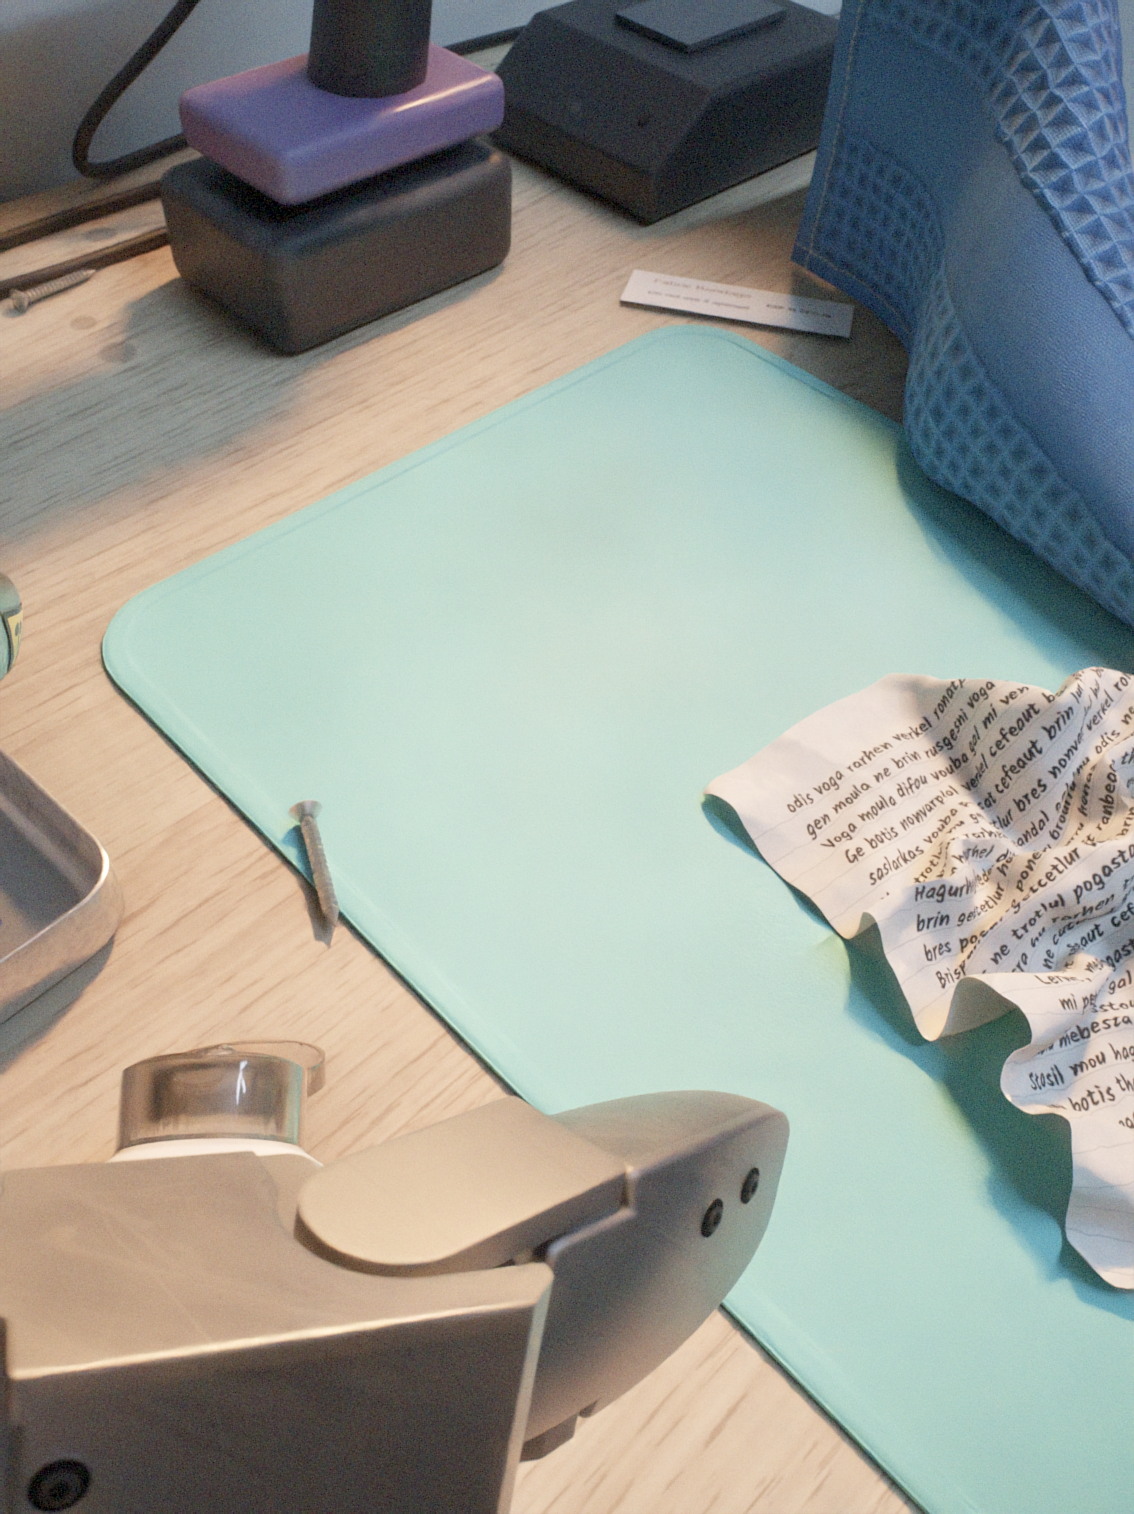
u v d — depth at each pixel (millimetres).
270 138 396
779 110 514
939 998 278
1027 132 355
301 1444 84
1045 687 345
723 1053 271
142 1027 271
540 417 415
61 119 498
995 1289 241
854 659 349
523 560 370
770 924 292
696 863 302
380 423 412
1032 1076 263
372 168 416
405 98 417
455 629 350
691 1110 122
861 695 338
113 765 317
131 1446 79
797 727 328
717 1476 221
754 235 502
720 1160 117
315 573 362
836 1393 228
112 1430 78
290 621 349
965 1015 269
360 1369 84
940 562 377
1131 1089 268
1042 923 284
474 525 379
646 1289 111
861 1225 248
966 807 309
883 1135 260
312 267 414
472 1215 97
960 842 294
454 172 439
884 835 306
